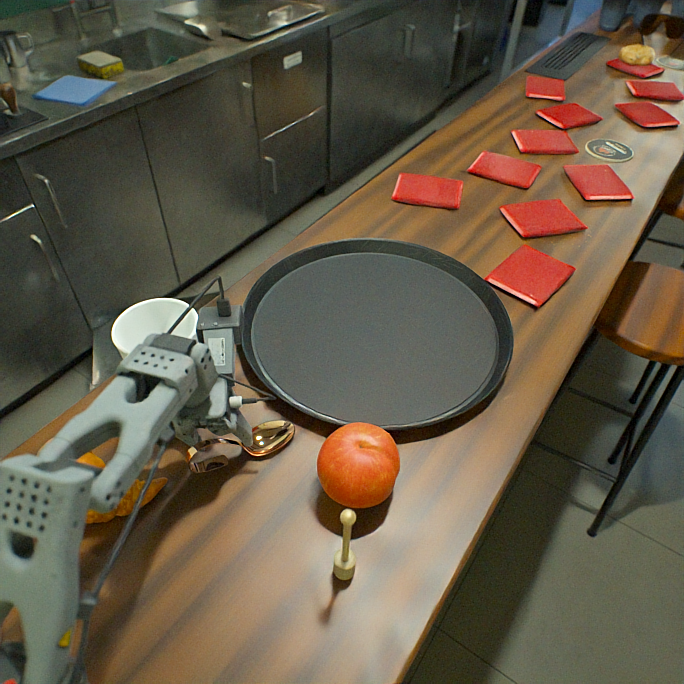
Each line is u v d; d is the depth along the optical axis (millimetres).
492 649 1409
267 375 658
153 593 482
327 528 528
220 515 535
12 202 1514
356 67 2587
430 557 511
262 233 2690
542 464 1801
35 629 304
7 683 310
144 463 368
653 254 2641
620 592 1517
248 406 630
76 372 2036
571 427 1909
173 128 1865
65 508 303
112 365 1605
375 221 905
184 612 472
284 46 2141
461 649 1407
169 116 1830
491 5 3596
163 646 453
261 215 2494
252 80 2081
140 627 463
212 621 467
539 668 1381
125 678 436
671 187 1598
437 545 519
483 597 1499
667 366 1430
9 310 1650
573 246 867
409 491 558
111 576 492
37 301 1716
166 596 481
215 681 436
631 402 1984
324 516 537
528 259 820
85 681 360
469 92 4012
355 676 441
